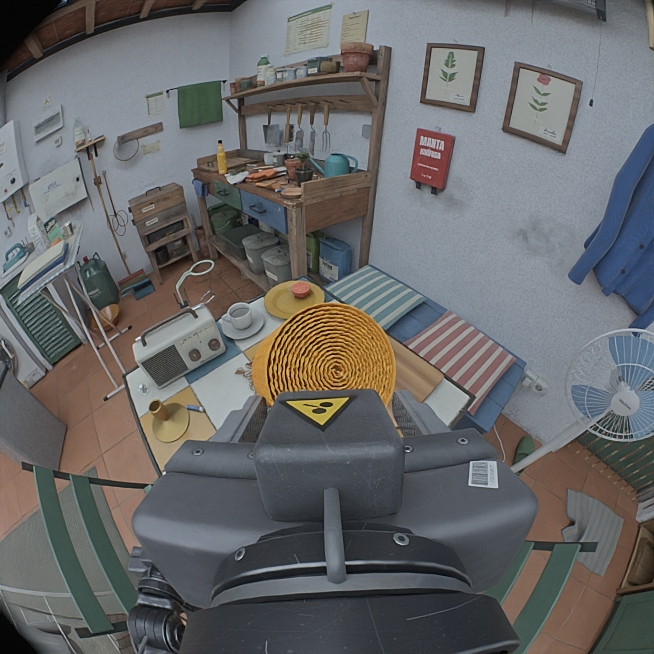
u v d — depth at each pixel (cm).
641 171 36.5
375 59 76.7
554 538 87.5
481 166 83.7
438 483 6.6
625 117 34.8
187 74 117.8
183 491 5.7
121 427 110.3
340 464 5.0
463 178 91.7
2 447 44.2
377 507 5.3
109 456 97.3
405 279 143.9
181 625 15.2
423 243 123.6
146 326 163.0
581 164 56.8
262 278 165.7
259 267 164.5
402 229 127.8
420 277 135.8
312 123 114.5
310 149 127.7
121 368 124.9
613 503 93.8
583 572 70.1
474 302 119.8
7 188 48.3
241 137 170.2
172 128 144.7
